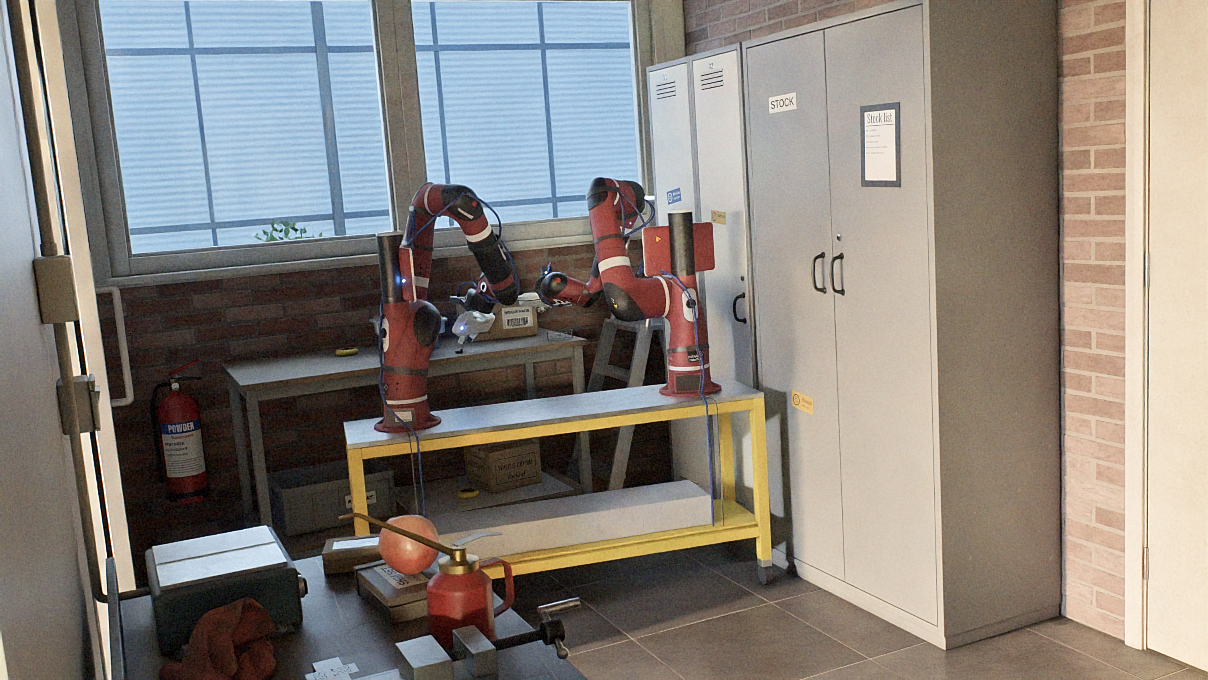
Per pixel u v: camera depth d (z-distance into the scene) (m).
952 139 2.927
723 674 3.065
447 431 3.348
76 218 2.545
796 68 3.396
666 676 3.077
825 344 3.439
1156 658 2.982
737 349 3.921
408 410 3.398
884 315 3.163
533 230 4.700
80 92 3.891
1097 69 2.943
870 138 3.120
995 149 2.994
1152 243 2.858
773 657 3.150
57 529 1.113
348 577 1.552
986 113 2.967
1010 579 3.189
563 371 4.797
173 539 4.185
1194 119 2.707
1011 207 3.040
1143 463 2.960
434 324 3.422
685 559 4.003
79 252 2.556
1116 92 2.899
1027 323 3.112
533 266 4.688
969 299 3.011
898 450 3.181
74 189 2.537
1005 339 3.083
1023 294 3.093
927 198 2.941
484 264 3.648
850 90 3.175
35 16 3.395
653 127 4.283
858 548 3.416
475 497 4.189
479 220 3.545
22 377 0.932
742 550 4.057
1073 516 3.213
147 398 4.093
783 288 3.611
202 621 1.159
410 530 1.411
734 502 3.911
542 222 4.731
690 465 4.355
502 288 3.724
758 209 3.686
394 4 4.351
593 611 3.578
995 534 3.145
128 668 1.294
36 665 0.719
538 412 3.535
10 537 0.669
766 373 3.768
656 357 4.984
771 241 3.640
